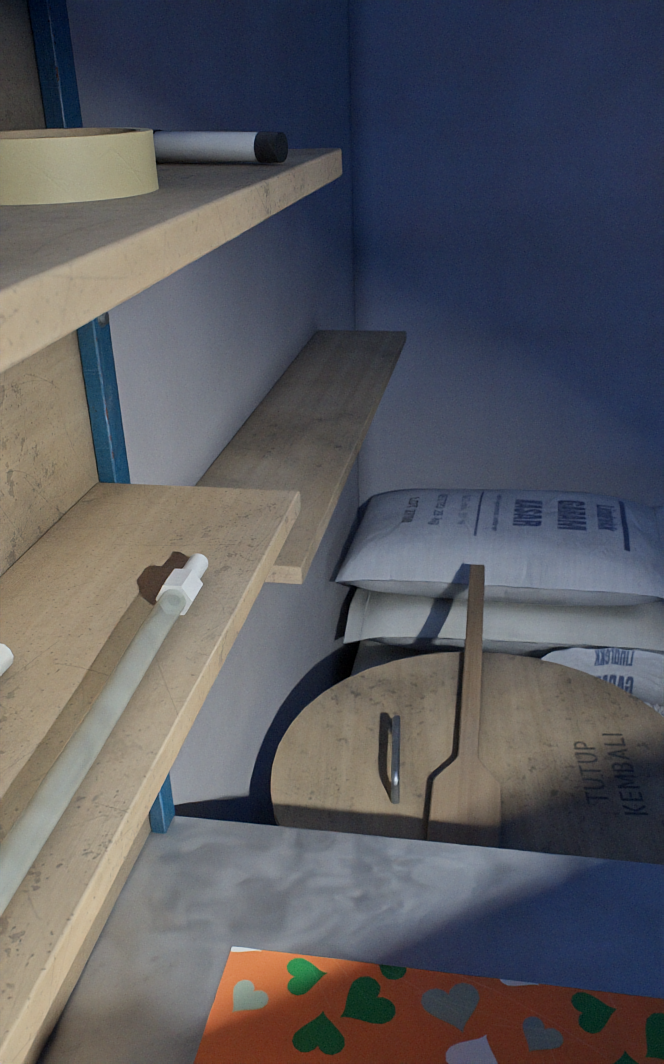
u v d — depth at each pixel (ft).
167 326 3.327
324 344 5.596
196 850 3.021
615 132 6.531
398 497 7.362
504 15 6.336
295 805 4.280
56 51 2.097
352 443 4.075
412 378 7.527
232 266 4.065
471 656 5.219
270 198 1.491
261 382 4.645
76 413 2.402
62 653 1.778
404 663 5.291
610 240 6.839
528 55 6.415
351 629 6.820
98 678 1.700
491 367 7.384
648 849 3.985
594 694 4.984
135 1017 2.487
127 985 2.575
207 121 3.644
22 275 0.776
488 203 6.866
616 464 7.559
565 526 6.629
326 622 6.787
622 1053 2.358
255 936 2.712
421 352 7.424
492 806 4.148
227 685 4.314
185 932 2.731
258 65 4.311
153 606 1.929
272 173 1.555
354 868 2.936
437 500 7.125
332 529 6.840
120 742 1.534
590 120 6.525
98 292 0.885
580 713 4.840
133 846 2.945
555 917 2.746
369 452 7.862
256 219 1.416
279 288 4.912
